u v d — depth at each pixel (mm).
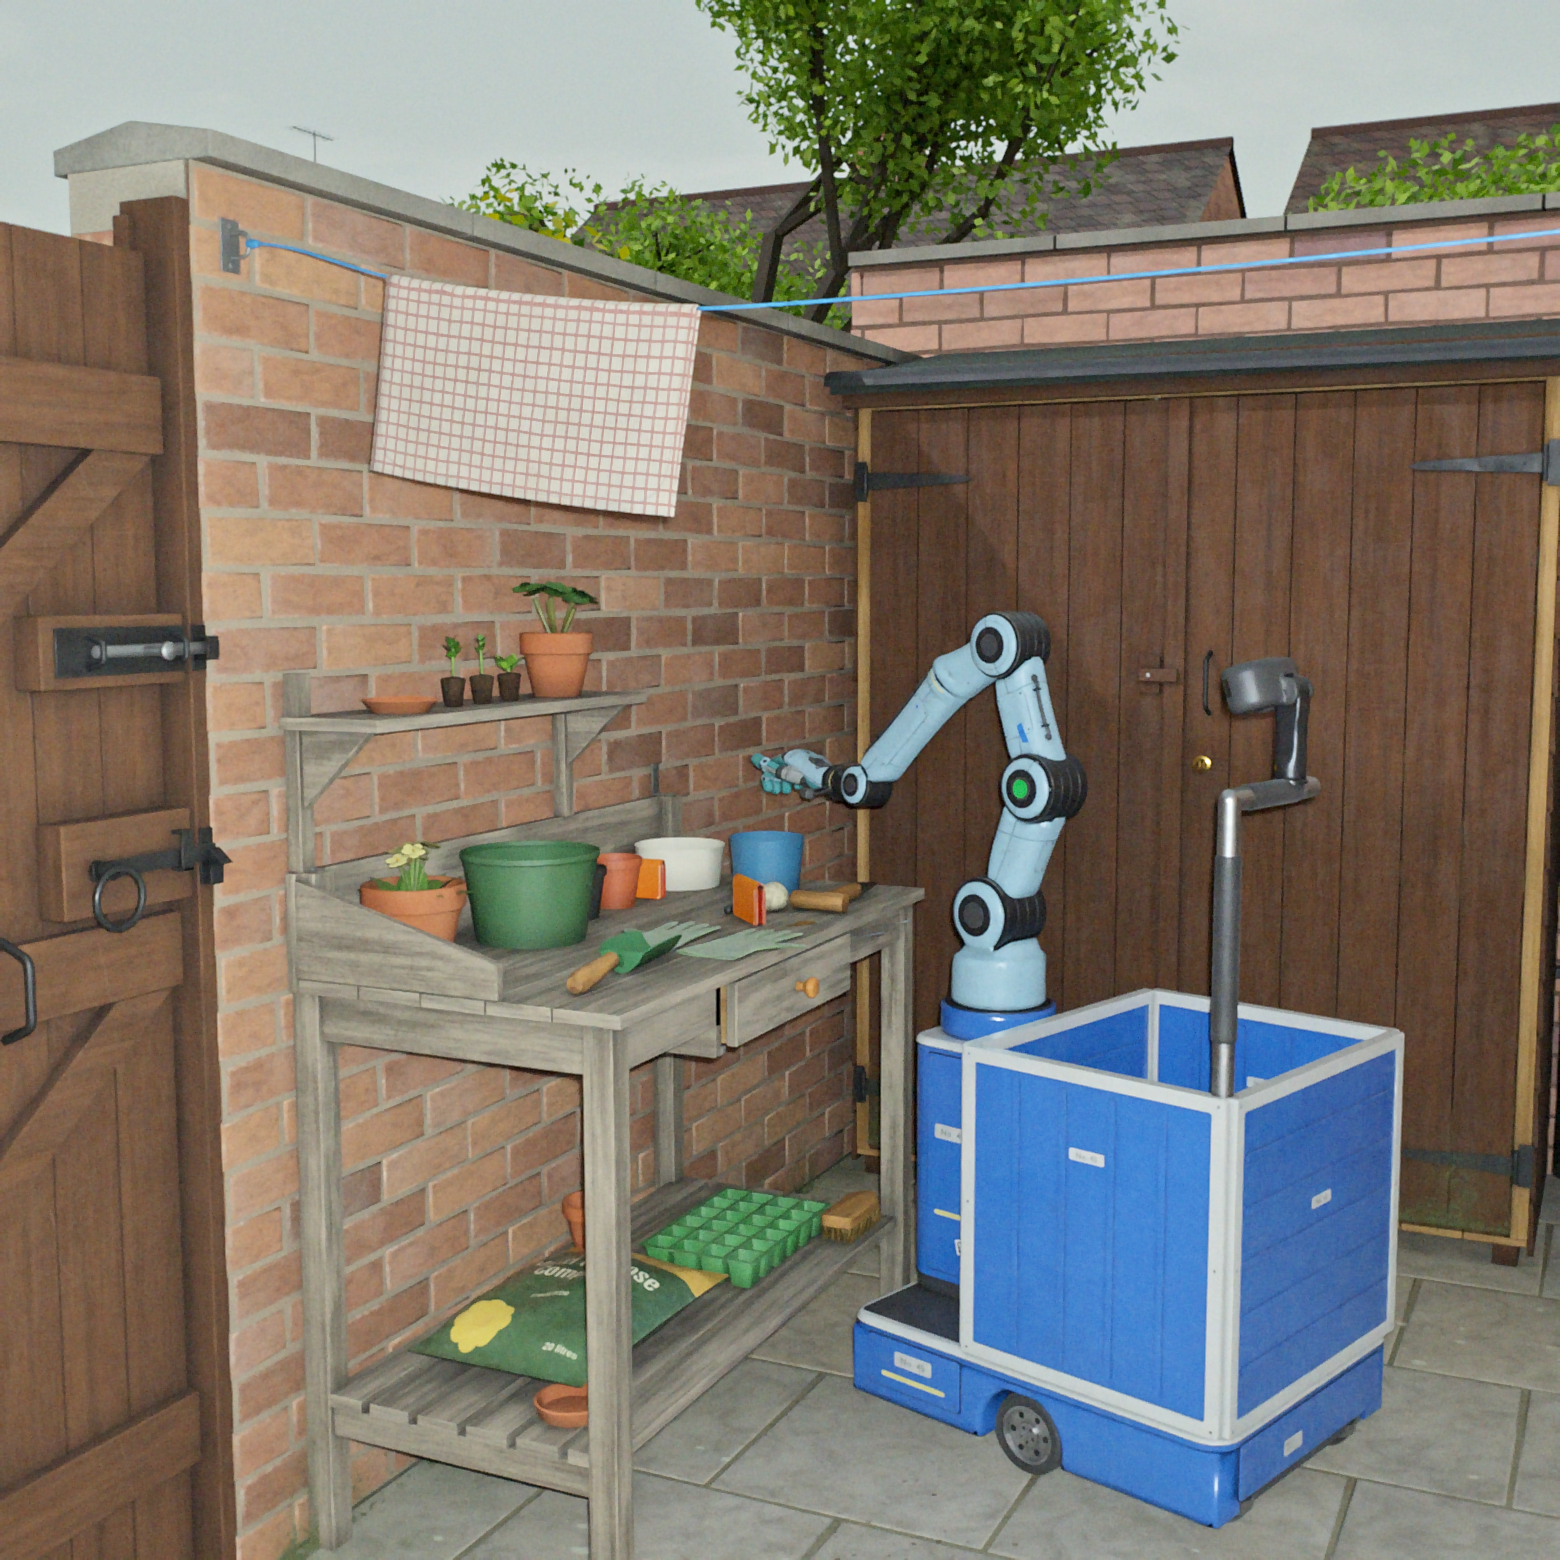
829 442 4203
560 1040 2394
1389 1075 2905
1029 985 3075
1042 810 2982
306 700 2534
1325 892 3808
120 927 2239
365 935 2492
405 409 2305
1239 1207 2562
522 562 3074
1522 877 3641
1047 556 3992
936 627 4118
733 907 3045
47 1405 2281
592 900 2998
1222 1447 2610
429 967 2451
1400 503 3669
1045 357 4196
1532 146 10564
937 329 4773
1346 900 3790
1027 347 4676
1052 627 4002
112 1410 2382
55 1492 2268
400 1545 2661
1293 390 3751
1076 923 4045
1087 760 3998
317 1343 2614
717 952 2719
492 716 2694
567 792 3166
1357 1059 2808
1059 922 4062
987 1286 2856
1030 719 3006
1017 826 3031
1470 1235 3767
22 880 2209
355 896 2660
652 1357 2741
